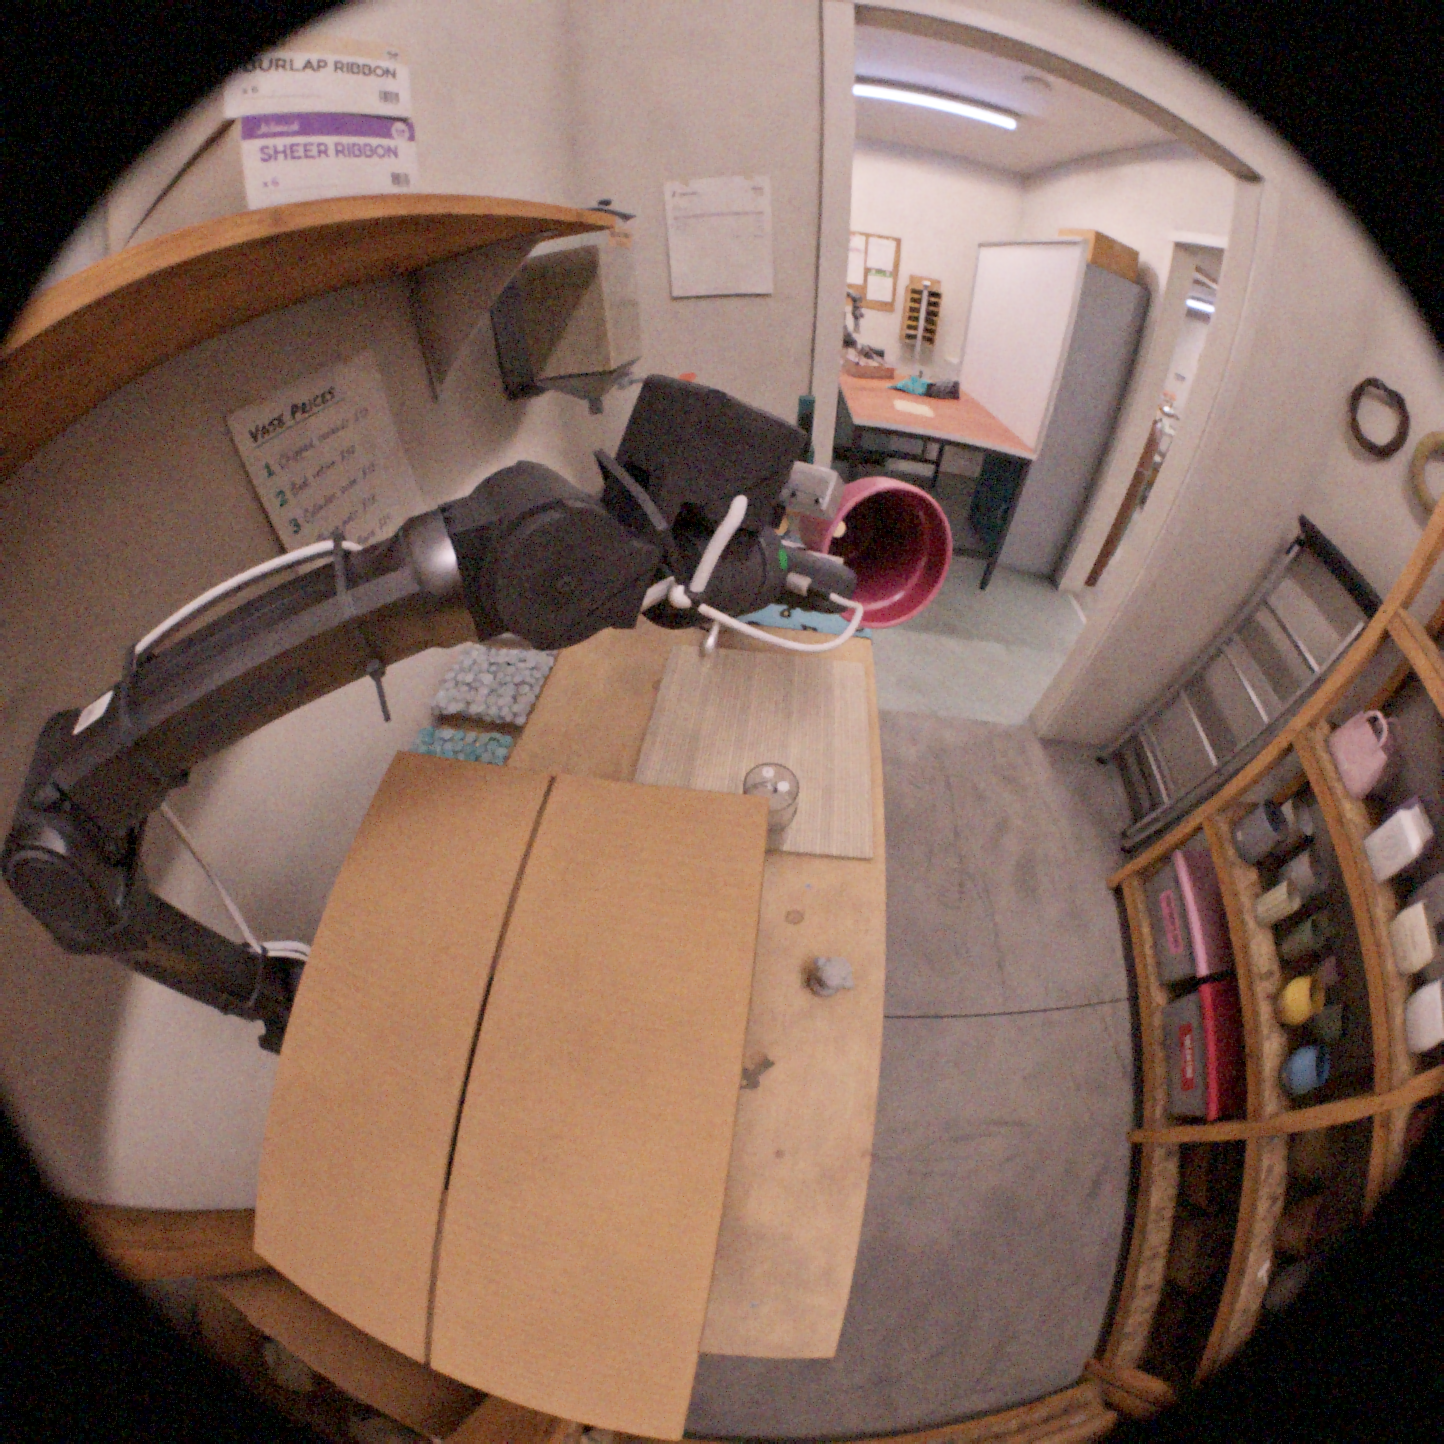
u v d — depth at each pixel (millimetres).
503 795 285
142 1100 114
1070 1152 783
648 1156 164
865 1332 532
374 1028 189
